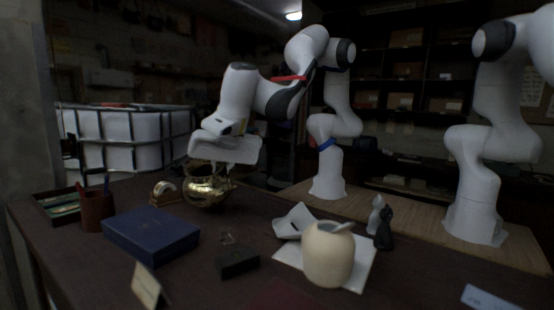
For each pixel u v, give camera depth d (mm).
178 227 578
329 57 875
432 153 1891
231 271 480
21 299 864
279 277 492
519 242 808
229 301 426
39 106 838
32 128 831
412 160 1673
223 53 5340
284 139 5505
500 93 686
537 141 678
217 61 5188
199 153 662
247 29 5582
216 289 452
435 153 1880
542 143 682
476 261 570
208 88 5127
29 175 842
